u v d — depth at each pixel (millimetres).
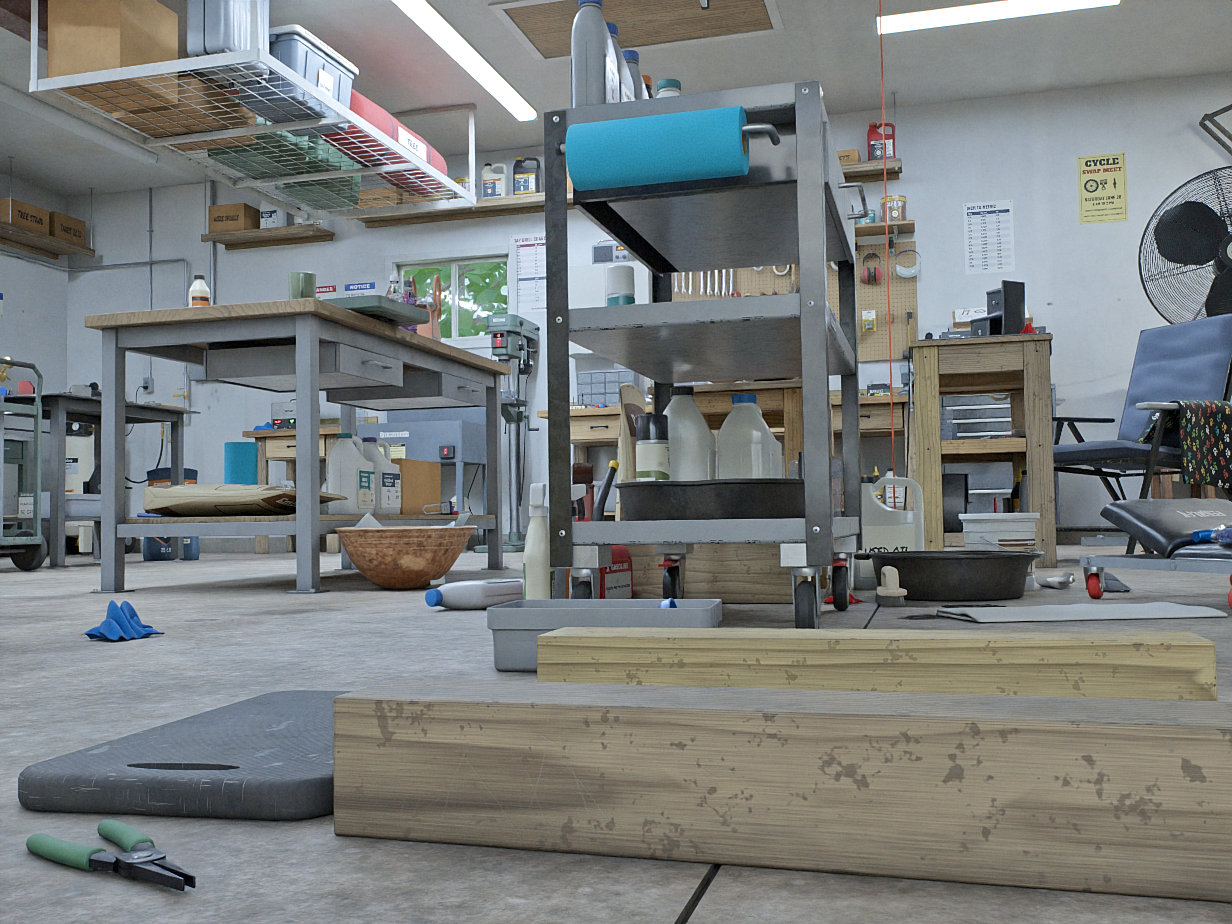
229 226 8450
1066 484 7073
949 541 4182
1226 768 581
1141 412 5073
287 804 767
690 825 662
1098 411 7042
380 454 4138
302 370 3370
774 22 6102
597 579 1872
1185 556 2377
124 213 9002
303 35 5474
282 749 875
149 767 834
